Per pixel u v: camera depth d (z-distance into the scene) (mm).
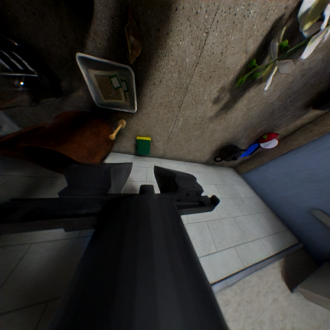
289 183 342
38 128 161
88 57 133
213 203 82
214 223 257
